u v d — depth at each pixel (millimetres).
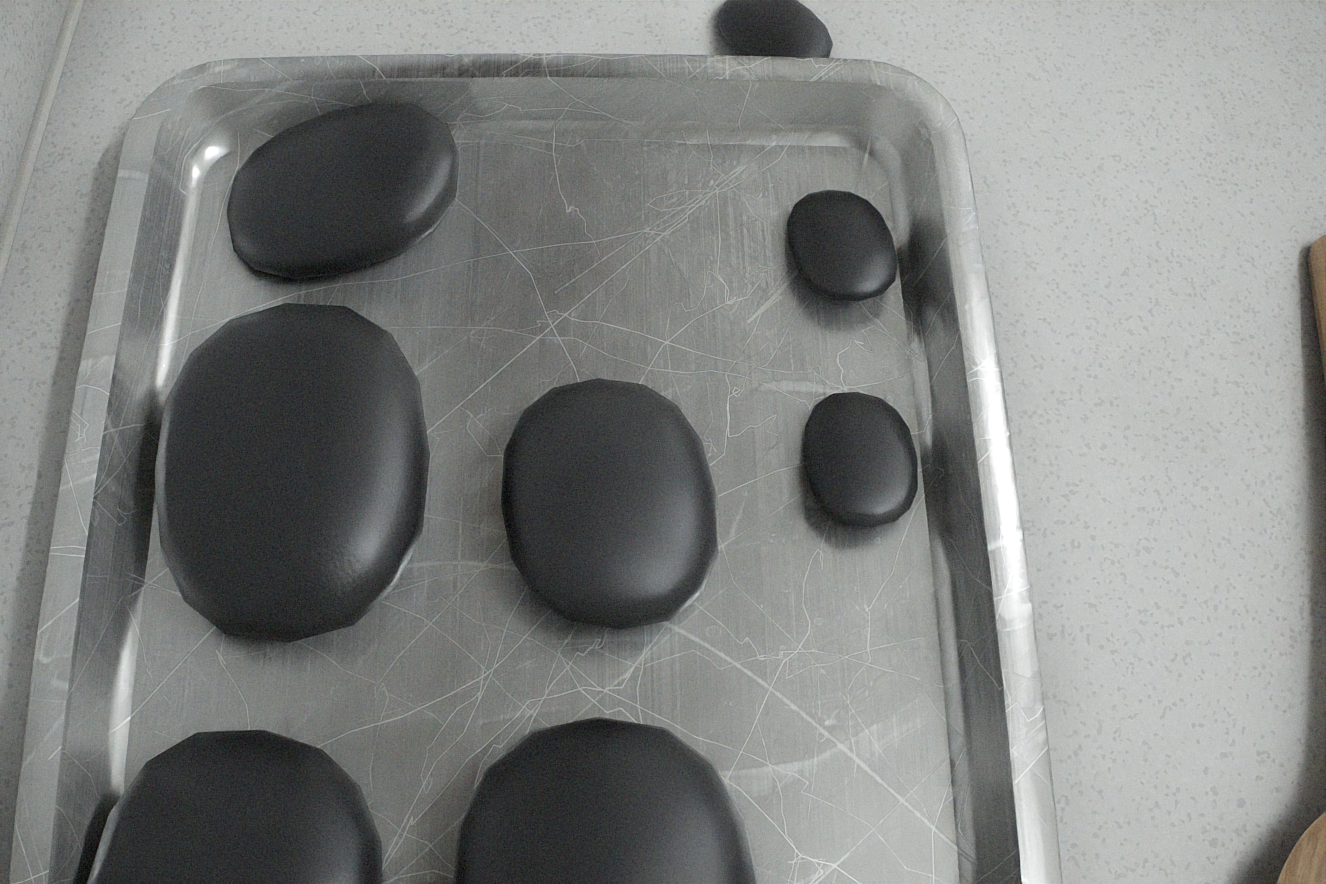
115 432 327
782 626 330
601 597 310
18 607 325
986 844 304
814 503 343
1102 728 326
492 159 382
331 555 307
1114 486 354
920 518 343
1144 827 316
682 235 374
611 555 312
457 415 348
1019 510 326
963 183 365
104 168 380
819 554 338
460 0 412
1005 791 300
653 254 371
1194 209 394
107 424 324
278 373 322
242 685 316
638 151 386
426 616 326
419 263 367
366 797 307
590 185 380
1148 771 322
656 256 371
